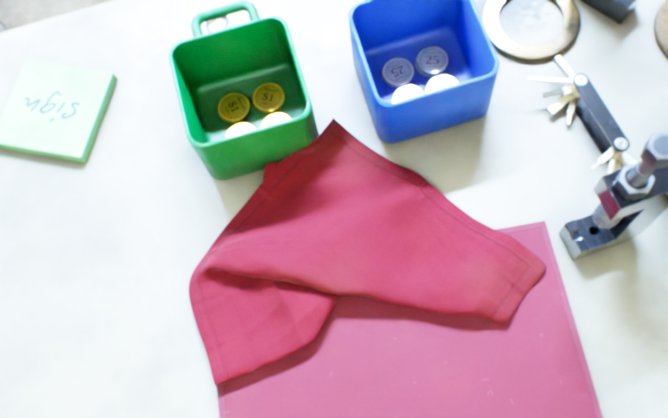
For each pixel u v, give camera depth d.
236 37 0.493
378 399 0.443
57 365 0.472
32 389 0.468
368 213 0.479
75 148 0.520
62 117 0.530
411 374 0.447
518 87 0.518
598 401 0.432
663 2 0.534
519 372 0.442
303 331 0.450
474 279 0.454
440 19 0.526
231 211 0.502
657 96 0.506
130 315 0.481
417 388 0.443
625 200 0.379
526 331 0.450
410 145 0.509
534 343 0.447
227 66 0.522
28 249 0.505
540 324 0.451
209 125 0.525
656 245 0.467
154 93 0.543
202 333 0.466
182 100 0.468
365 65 0.465
